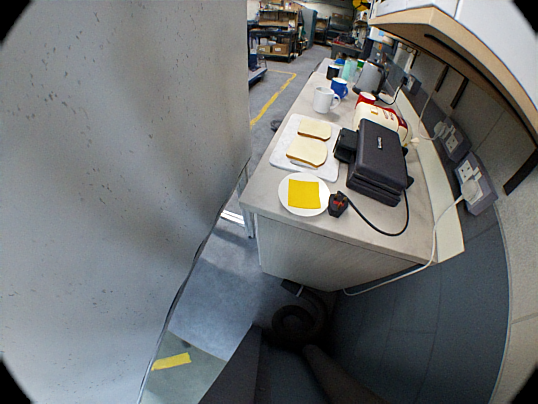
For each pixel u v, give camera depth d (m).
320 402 0.256
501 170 0.168
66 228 0.107
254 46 5.357
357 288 0.843
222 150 0.434
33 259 0.059
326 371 0.277
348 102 0.770
